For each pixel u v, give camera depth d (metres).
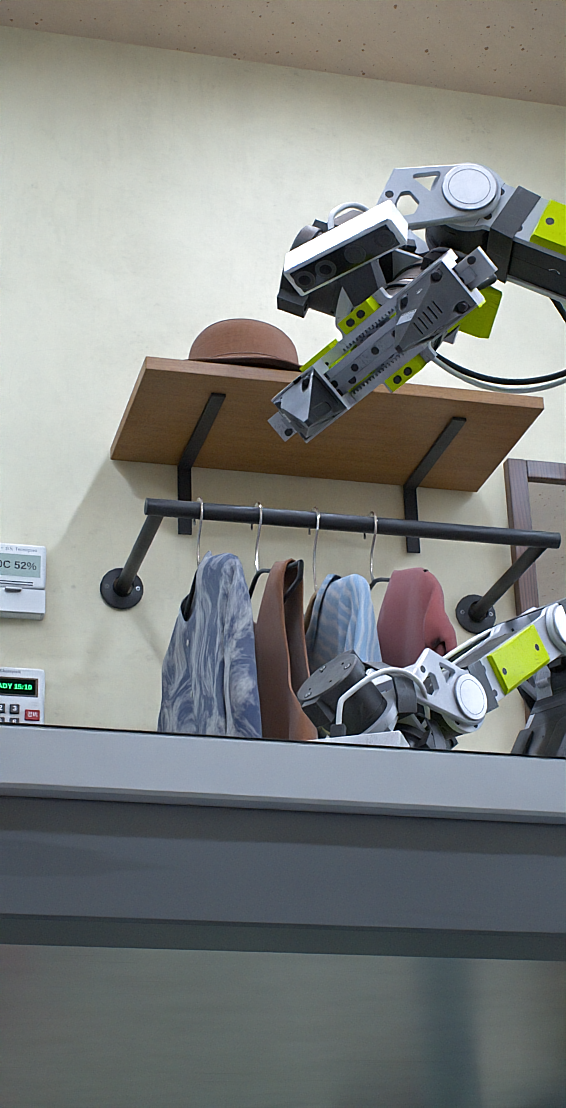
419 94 3.421
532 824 0.743
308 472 3.014
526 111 3.470
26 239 3.083
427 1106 1.535
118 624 2.848
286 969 1.000
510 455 3.154
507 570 2.858
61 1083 1.358
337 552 2.995
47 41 3.256
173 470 2.979
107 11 3.219
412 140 3.374
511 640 1.700
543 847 0.740
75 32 3.267
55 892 0.678
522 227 1.396
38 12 3.217
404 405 2.814
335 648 2.433
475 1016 1.150
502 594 2.908
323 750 0.719
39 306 3.038
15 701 2.732
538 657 1.719
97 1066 1.289
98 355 3.029
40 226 3.100
